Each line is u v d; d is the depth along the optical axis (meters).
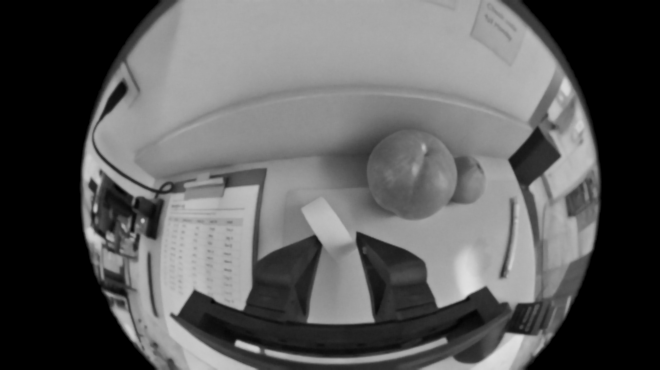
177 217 0.167
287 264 0.069
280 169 0.200
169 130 0.138
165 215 0.173
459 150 0.191
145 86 0.058
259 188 0.186
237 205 0.175
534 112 0.101
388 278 0.064
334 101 0.133
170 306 0.097
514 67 0.066
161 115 0.110
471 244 0.142
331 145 0.188
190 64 0.076
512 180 0.175
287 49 0.096
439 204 0.109
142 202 0.135
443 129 0.159
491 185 0.174
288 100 0.128
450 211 0.162
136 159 0.138
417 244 0.149
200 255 0.144
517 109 0.115
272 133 0.163
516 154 0.576
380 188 0.123
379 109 0.141
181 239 0.152
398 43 0.092
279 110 0.137
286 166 0.202
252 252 0.150
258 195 0.181
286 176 0.195
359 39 0.092
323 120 0.153
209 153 0.178
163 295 0.102
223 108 0.135
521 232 0.134
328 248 0.106
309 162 0.203
